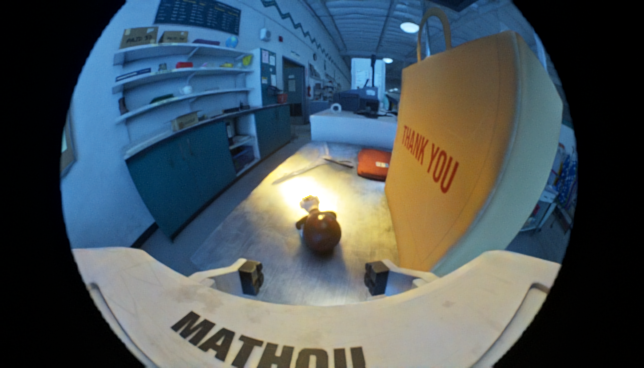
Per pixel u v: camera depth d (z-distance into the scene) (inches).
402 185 10.60
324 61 239.94
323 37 208.03
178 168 36.98
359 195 15.39
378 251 9.38
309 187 16.77
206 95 55.07
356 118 28.14
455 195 4.24
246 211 13.05
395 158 12.94
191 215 45.09
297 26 116.98
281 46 104.89
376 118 29.59
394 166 13.09
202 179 48.63
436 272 4.32
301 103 189.24
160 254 27.32
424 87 6.60
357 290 6.96
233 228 11.04
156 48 15.86
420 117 7.68
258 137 82.61
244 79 78.99
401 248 8.58
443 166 5.31
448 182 4.83
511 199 1.98
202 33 35.40
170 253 29.58
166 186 32.34
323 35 205.69
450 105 4.42
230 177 65.07
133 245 21.40
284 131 112.54
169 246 31.79
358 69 85.62
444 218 4.74
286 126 114.25
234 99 76.38
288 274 8.01
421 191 7.36
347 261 8.88
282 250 9.65
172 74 29.75
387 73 623.82
